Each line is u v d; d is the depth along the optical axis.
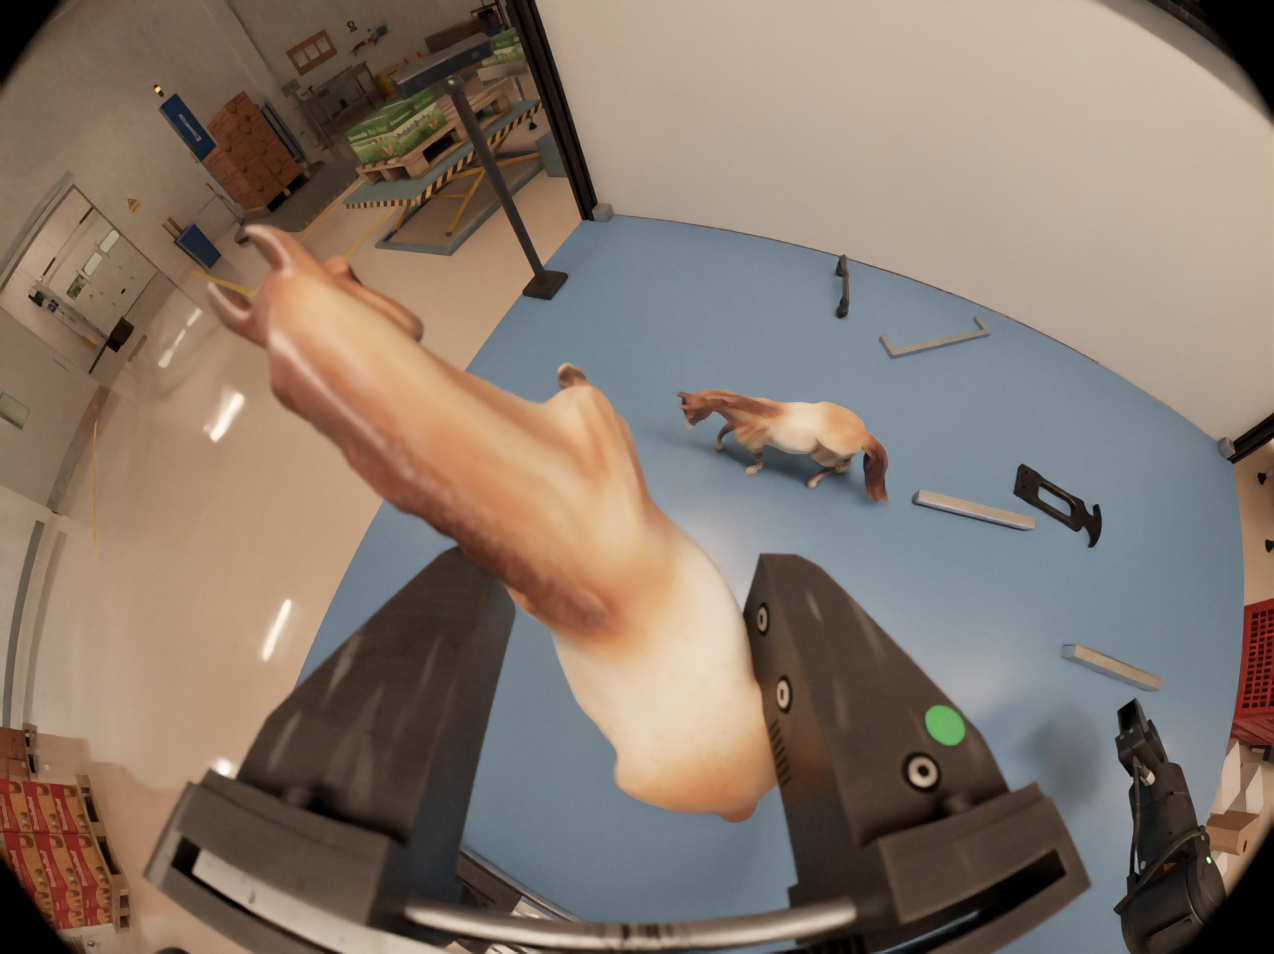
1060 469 0.397
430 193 1.728
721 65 0.402
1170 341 0.299
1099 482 0.372
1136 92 0.124
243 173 3.009
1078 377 0.434
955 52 0.241
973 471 0.429
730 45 0.370
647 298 0.632
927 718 0.059
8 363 1.805
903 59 0.285
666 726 0.086
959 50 0.236
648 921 0.299
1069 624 0.324
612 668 0.086
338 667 0.064
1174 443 0.343
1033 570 0.363
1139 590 0.300
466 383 0.068
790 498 0.467
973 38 0.214
